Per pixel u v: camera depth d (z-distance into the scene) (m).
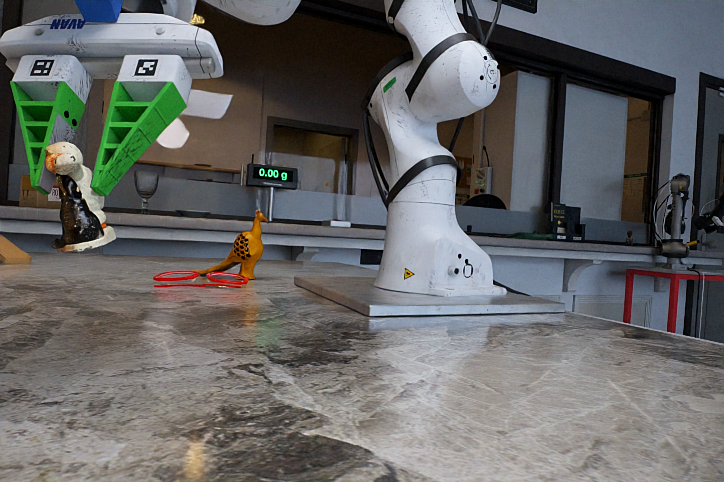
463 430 0.242
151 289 0.683
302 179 7.628
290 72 4.989
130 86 0.298
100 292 0.624
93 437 0.208
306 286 0.791
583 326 0.583
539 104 2.676
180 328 0.440
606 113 2.888
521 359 0.399
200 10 4.614
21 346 0.344
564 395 0.308
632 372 0.374
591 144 2.846
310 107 5.089
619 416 0.273
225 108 4.745
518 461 0.210
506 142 2.673
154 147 4.502
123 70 0.297
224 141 4.754
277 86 4.941
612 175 2.927
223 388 0.284
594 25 2.600
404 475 0.192
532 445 0.228
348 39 5.229
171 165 4.401
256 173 1.892
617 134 2.932
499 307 0.642
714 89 3.059
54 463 0.183
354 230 1.823
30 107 0.293
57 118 0.289
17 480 0.169
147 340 0.387
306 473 0.189
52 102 0.292
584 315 0.698
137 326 0.436
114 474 0.179
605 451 0.225
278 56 4.933
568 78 2.693
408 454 0.212
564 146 2.761
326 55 5.137
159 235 1.578
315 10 2.055
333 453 0.208
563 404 0.290
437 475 0.194
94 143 1.968
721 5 3.051
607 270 2.707
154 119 0.294
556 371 0.366
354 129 5.289
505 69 6.083
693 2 2.935
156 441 0.209
